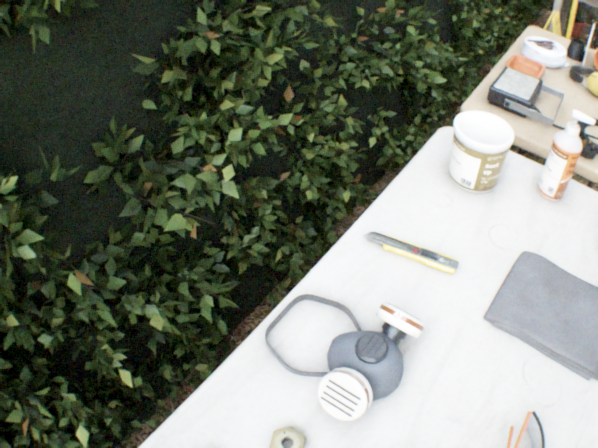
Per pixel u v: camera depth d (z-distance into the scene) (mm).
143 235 886
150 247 1045
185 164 905
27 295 752
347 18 1308
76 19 652
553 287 771
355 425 635
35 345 844
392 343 664
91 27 684
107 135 811
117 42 743
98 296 899
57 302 802
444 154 1071
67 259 840
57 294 855
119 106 812
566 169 880
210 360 1461
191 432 631
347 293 807
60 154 744
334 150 1342
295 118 1274
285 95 1180
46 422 784
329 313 779
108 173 790
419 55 1594
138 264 1033
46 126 696
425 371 692
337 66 1379
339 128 1556
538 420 565
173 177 973
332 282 825
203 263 1095
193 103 971
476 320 751
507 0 2505
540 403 627
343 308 774
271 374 701
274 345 739
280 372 704
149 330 1045
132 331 1104
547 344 687
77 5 640
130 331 1081
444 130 1140
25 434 703
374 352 634
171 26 826
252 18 996
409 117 2054
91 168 817
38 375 805
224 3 907
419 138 1847
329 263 856
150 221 867
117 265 949
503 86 1194
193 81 904
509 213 927
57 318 784
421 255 843
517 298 757
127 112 835
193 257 1117
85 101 743
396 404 655
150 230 998
